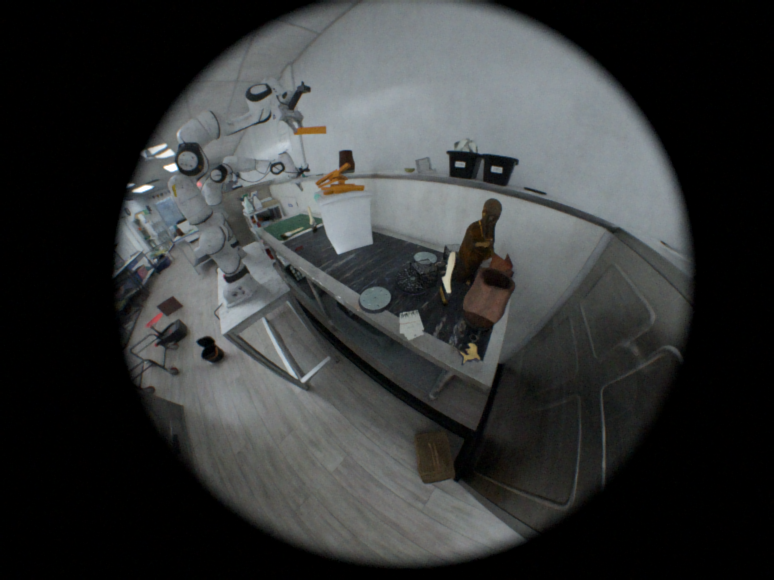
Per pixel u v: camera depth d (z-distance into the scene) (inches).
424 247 34.27
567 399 12.60
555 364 18.71
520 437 16.23
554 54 10.52
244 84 35.07
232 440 24.68
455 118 27.91
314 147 56.76
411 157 39.56
